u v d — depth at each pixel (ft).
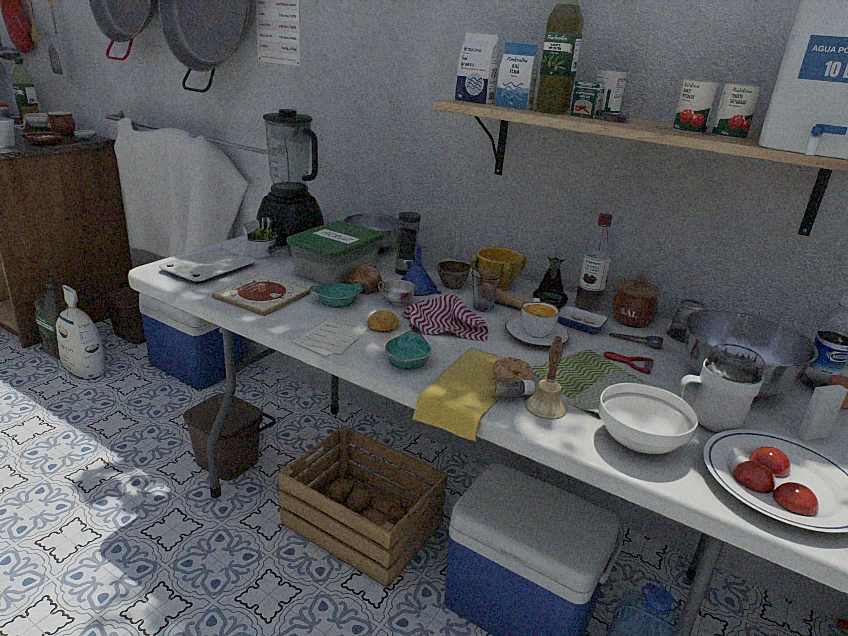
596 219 5.558
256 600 5.346
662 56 4.840
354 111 6.610
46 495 6.302
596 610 5.493
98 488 6.443
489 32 5.527
